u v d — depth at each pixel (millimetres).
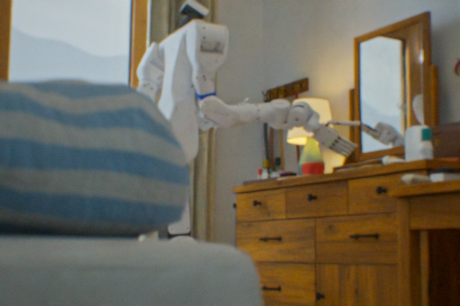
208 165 3939
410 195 2306
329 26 3834
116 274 722
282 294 3136
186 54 3095
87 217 833
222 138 4169
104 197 835
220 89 4194
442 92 3137
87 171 825
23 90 816
